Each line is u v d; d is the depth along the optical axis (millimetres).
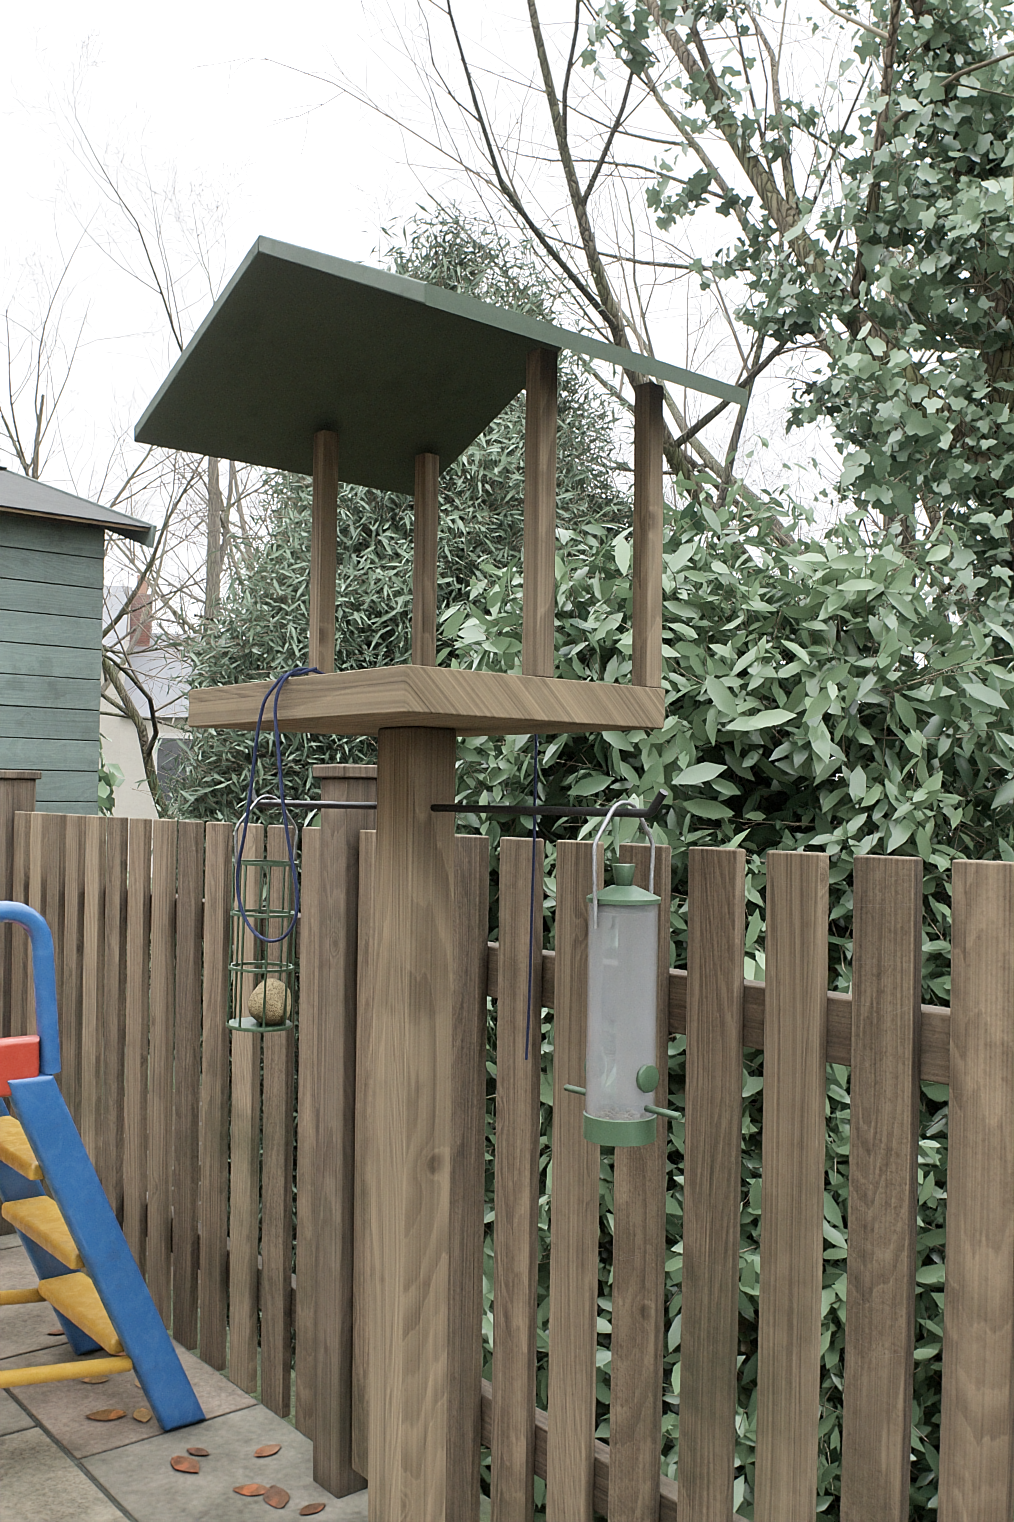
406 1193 1287
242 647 7416
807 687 4643
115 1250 2095
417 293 1023
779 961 1375
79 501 5372
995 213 5193
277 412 1450
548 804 5348
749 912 4541
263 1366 2164
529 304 7773
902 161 6375
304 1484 1996
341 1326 1964
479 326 1411
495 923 5698
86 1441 2112
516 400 8190
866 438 6652
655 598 1289
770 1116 1377
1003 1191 1171
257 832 2232
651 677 1284
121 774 21577
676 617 4919
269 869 1527
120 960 2648
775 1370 1359
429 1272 1304
